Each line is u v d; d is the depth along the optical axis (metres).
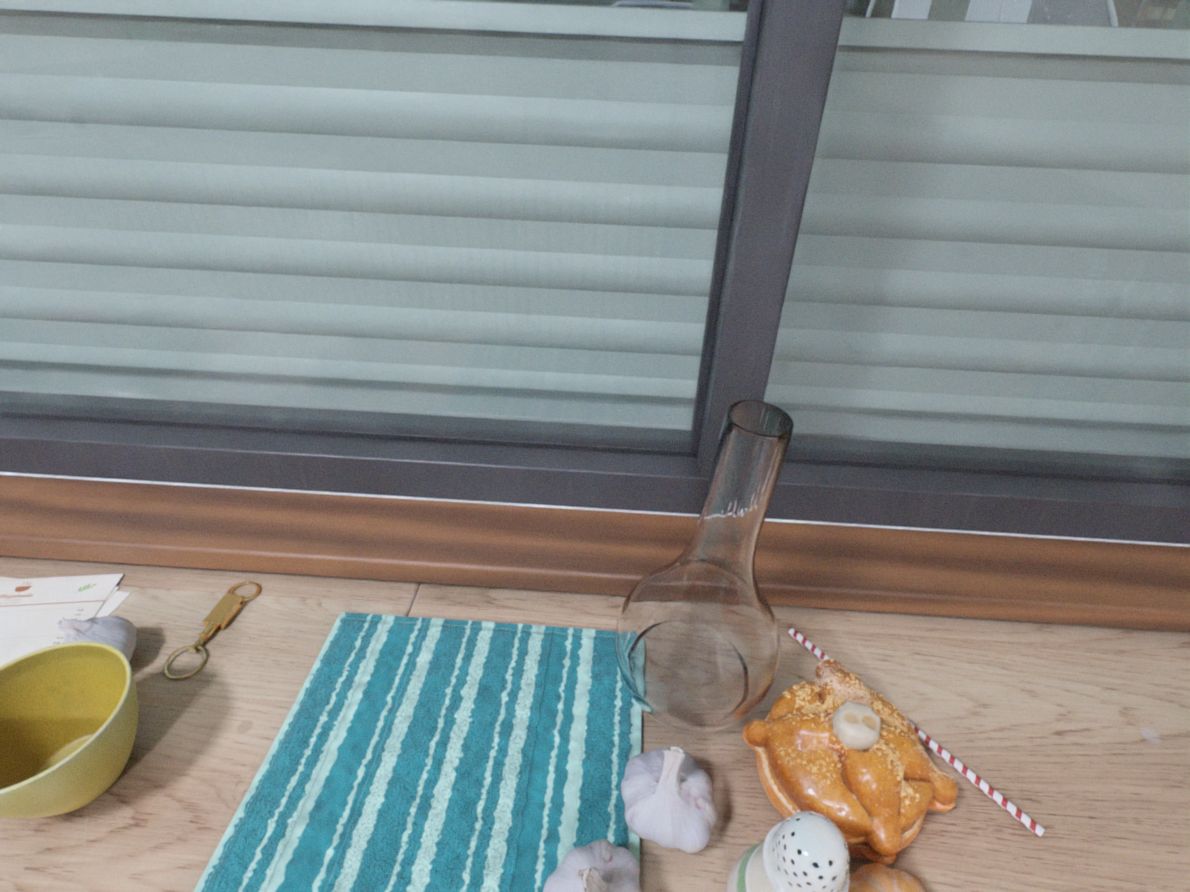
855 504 0.583
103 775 0.385
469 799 0.407
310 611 0.530
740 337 0.494
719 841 0.395
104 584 0.544
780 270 0.463
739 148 0.446
